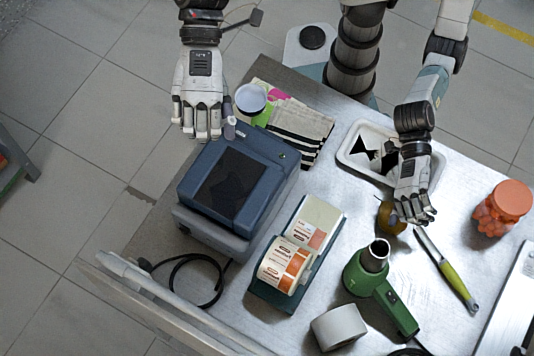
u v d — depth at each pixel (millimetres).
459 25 1511
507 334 1329
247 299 1368
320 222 1394
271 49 2618
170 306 1359
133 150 2432
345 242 1421
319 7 2703
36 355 2139
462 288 1363
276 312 1359
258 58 1598
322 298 1372
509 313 1346
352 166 1468
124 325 2183
